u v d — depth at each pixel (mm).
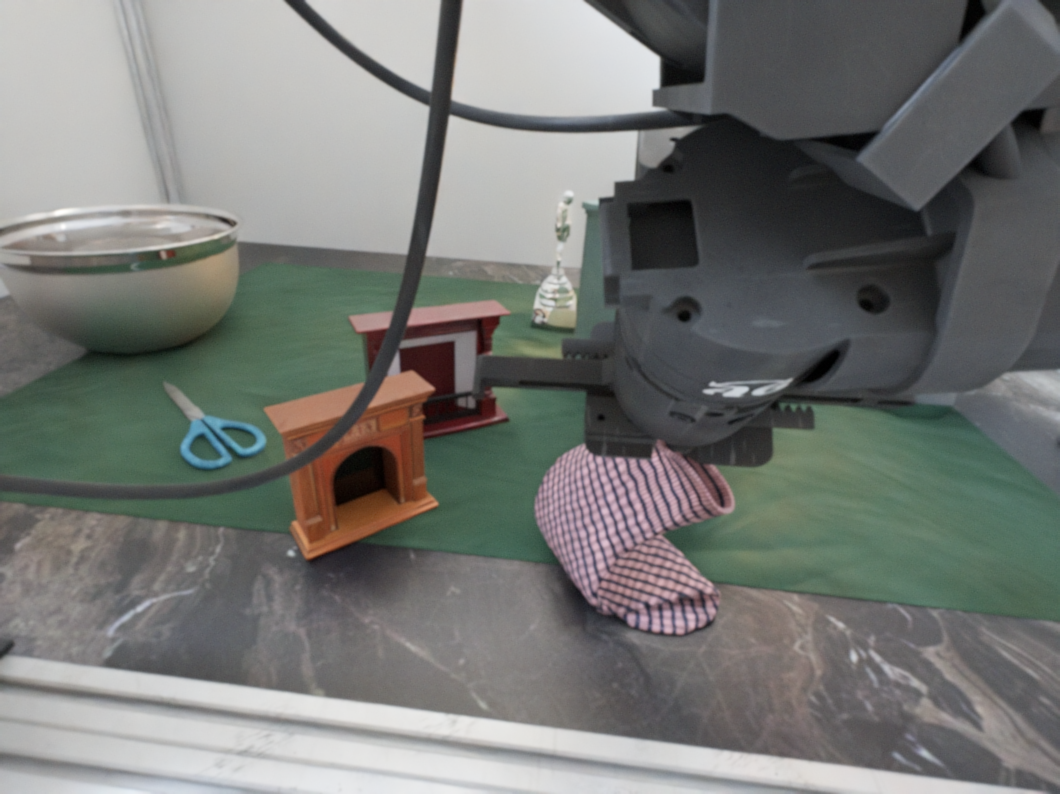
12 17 769
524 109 966
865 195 116
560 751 253
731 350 111
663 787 241
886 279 110
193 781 237
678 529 432
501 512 438
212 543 394
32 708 257
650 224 127
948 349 106
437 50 144
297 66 971
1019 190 92
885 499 480
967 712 312
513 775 242
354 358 671
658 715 301
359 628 339
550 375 225
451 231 1077
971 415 627
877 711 309
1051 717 312
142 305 582
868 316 108
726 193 119
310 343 703
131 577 364
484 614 353
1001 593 391
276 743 249
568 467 377
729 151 122
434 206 169
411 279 181
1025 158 97
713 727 296
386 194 1057
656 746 257
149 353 653
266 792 235
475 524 425
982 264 97
